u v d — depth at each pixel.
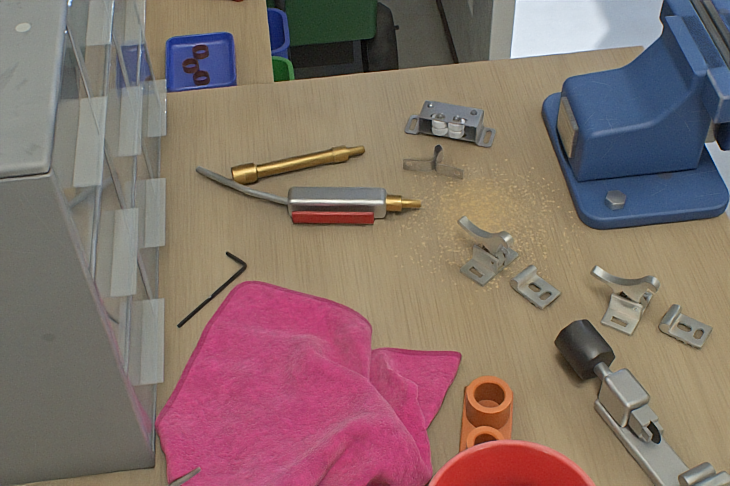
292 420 0.739
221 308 0.831
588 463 0.732
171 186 0.929
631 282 0.798
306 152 0.955
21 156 0.520
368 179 0.929
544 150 0.948
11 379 0.642
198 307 0.831
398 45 2.531
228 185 0.914
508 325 0.815
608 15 2.588
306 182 0.928
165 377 0.791
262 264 0.864
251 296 0.838
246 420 0.744
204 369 0.790
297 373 0.767
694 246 0.865
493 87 1.009
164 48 1.244
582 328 0.761
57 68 0.568
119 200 0.724
